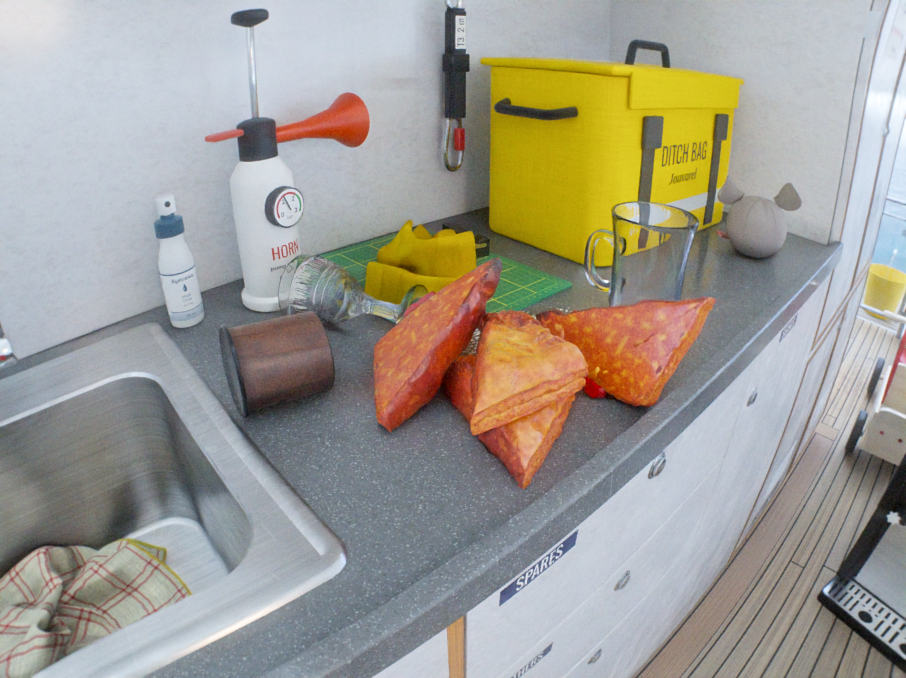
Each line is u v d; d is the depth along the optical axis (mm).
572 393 426
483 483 393
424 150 845
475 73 853
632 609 687
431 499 379
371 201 815
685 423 463
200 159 616
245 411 428
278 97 654
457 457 417
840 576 1190
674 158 754
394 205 846
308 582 309
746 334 548
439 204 906
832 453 1702
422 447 428
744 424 710
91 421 493
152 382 508
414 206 873
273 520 353
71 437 479
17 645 351
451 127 863
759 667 1047
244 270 621
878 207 1264
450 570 307
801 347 860
